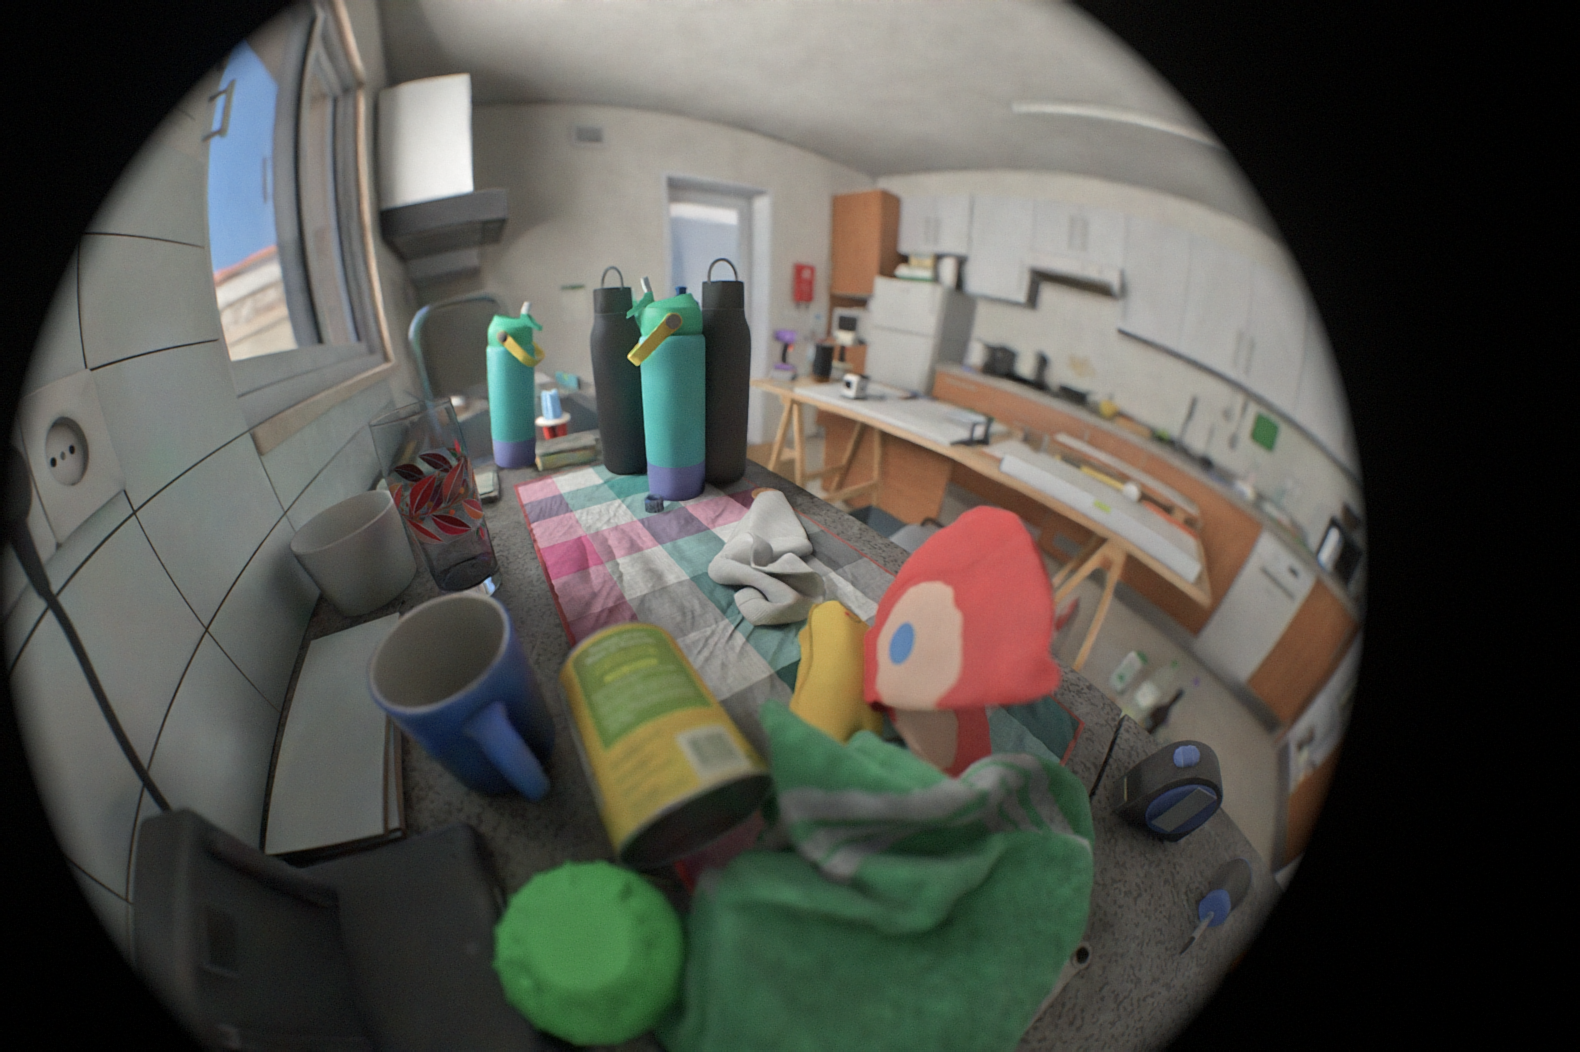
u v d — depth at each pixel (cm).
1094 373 150.6
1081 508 65.8
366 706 21.1
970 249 169.4
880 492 198.8
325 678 22.6
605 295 39.9
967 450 95.3
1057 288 148.1
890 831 12.3
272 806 13.8
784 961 8.7
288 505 30.5
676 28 67.0
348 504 34.7
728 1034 6.0
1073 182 96.9
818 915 9.7
